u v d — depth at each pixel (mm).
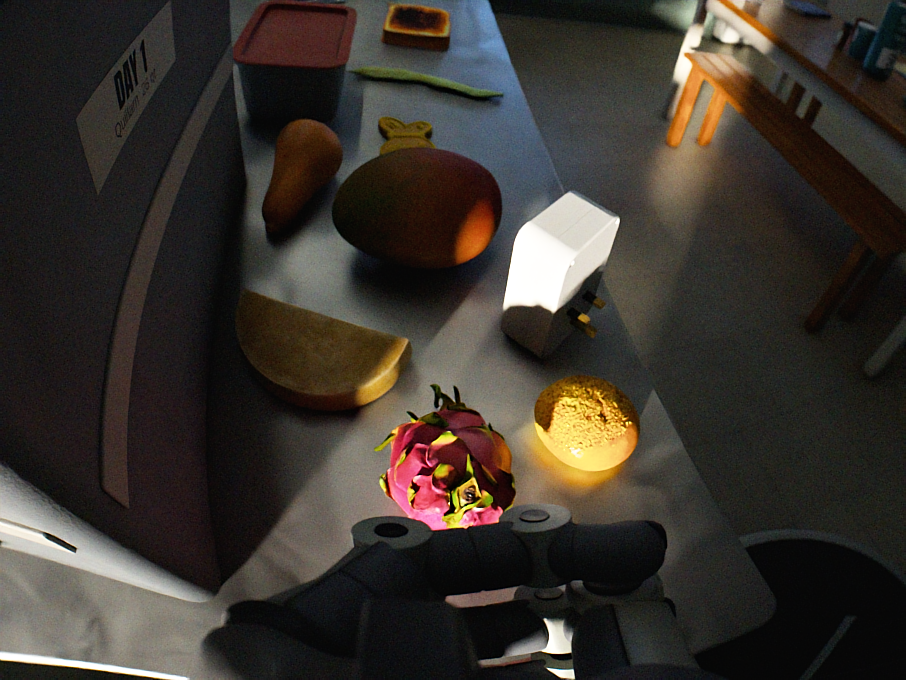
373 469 245
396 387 308
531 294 345
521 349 376
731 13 2297
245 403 241
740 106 2013
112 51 161
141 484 93
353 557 75
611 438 298
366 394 278
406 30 772
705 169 2382
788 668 444
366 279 384
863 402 1354
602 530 107
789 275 1851
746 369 1407
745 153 2615
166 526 93
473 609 87
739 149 2636
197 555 103
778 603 586
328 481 223
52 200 101
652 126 2612
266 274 345
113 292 139
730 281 1751
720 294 1680
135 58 186
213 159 321
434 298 393
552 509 119
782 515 975
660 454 320
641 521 112
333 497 214
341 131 543
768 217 2163
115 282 143
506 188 552
